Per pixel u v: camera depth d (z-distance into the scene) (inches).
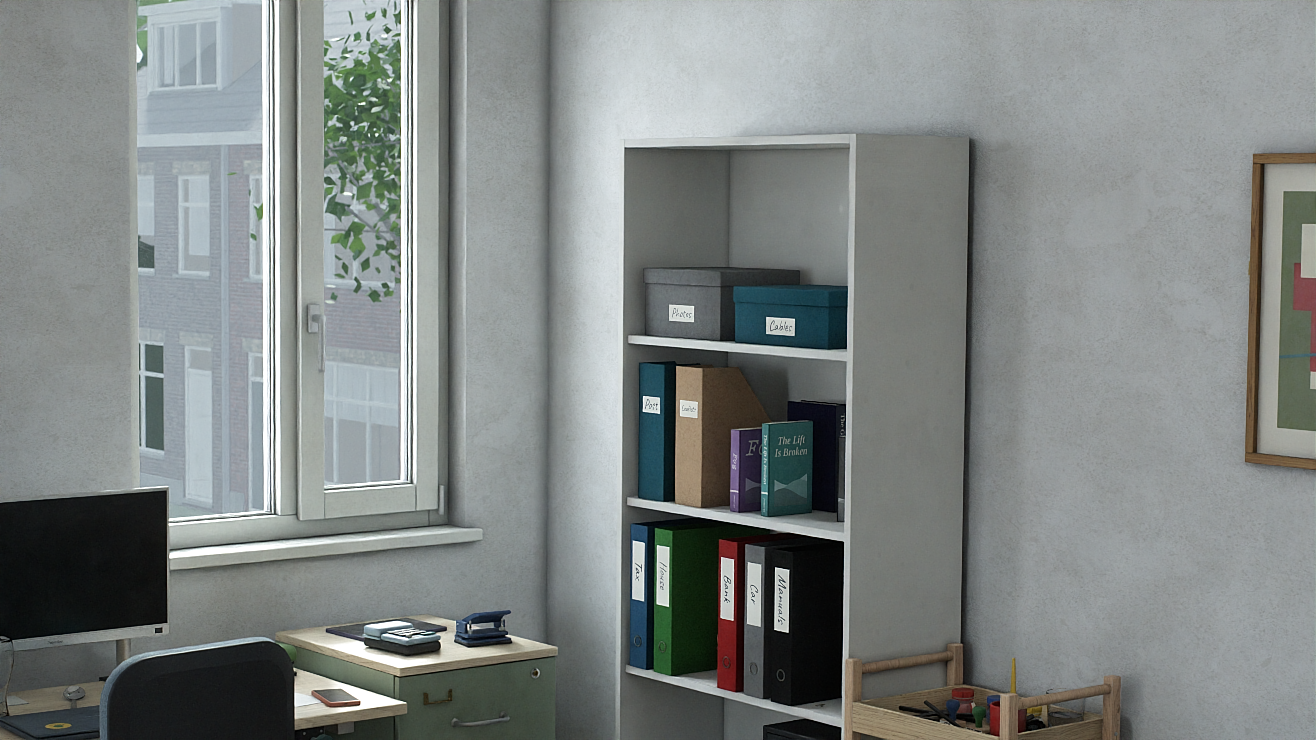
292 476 227.46
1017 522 192.26
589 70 234.19
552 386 240.99
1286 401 170.96
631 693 213.00
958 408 194.73
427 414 235.40
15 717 190.90
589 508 236.92
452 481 237.94
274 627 223.89
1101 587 185.64
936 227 191.91
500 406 238.19
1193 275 177.52
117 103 210.89
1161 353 180.15
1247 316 173.84
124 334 212.66
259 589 222.66
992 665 195.01
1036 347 189.95
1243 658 175.29
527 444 240.51
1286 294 170.61
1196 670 178.71
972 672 196.80
